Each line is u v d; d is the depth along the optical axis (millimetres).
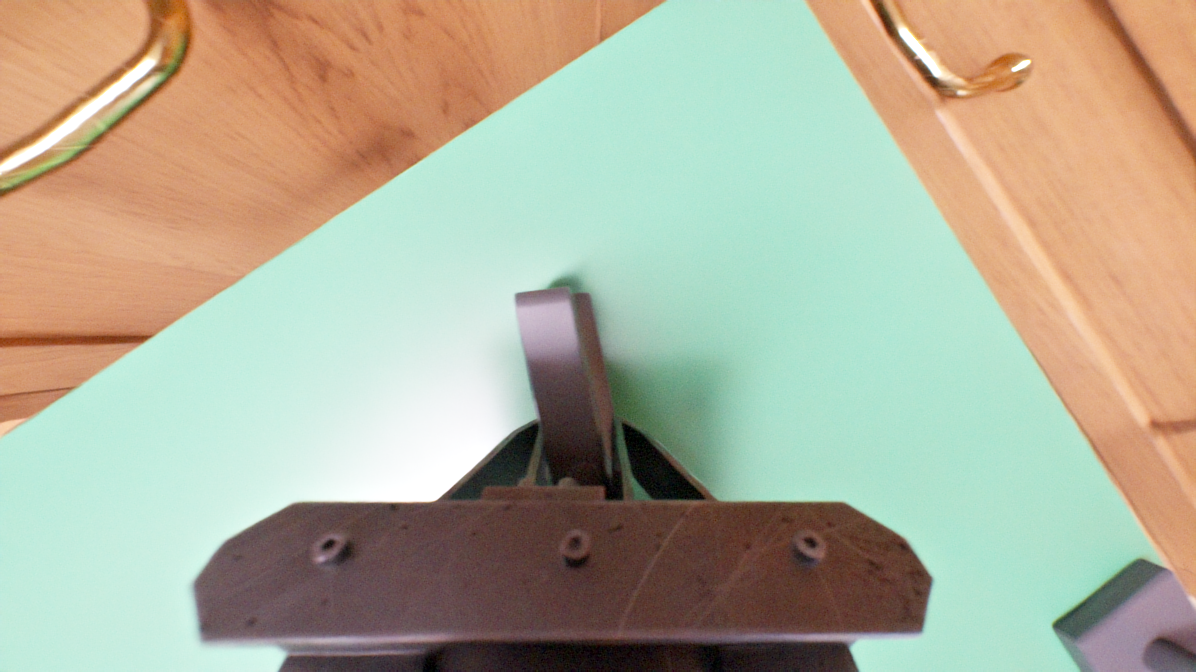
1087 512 196
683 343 184
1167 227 211
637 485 183
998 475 193
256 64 201
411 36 242
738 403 185
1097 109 206
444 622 54
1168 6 165
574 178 180
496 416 179
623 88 181
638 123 182
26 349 254
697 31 183
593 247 181
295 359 174
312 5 194
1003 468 193
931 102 264
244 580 57
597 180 181
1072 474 196
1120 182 215
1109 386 278
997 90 227
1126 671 185
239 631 52
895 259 189
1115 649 185
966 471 192
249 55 196
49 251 217
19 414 301
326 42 213
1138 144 201
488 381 179
